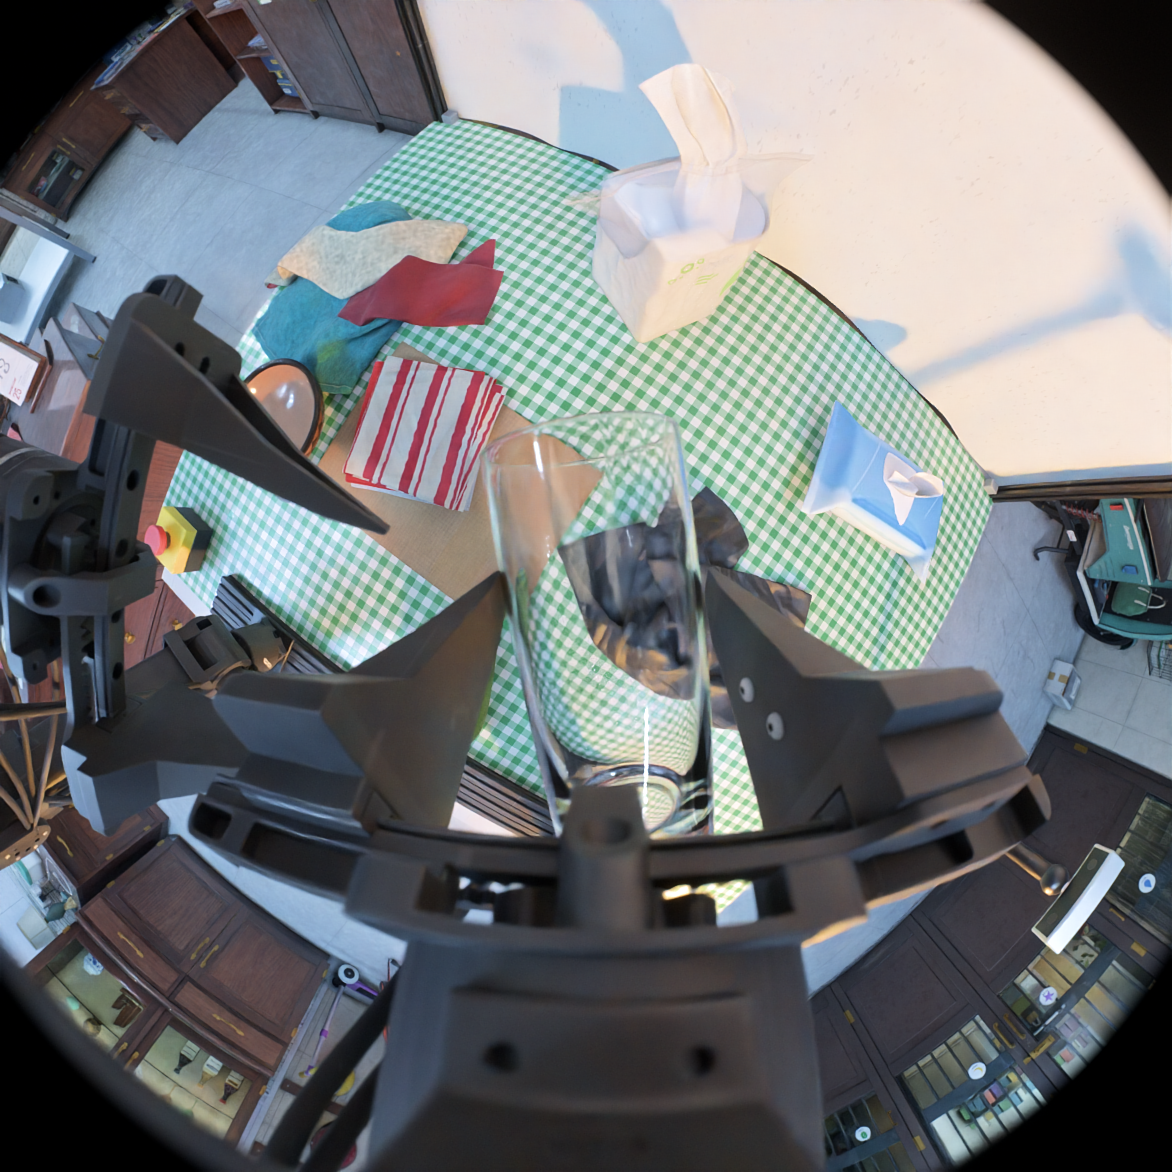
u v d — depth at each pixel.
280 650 0.417
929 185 0.185
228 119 0.916
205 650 0.298
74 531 0.058
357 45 0.524
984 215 0.168
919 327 0.343
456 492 0.423
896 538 0.405
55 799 0.115
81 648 0.064
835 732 0.059
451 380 0.411
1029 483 0.372
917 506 0.397
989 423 0.372
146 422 0.055
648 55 0.204
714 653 0.412
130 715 0.081
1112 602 0.947
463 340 0.422
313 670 0.436
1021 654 1.303
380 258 0.365
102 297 1.016
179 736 0.086
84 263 0.959
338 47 0.525
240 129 0.942
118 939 0.619
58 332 0.346
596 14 0.166
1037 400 0.278
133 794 0.066
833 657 0.075
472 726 0.105
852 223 0.288
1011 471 0.399
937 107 0.109
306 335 0.402
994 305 0.235
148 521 0.724
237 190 1.011
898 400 0.435
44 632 0.054
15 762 0.100
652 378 0.431
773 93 0.192
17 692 0.089
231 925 1.134
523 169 0.395
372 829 0.058
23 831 0.084
